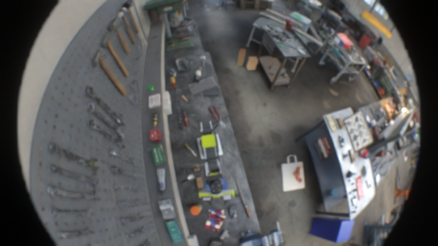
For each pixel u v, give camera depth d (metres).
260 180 2.028
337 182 1.791
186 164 1.231
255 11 4.018
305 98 2.601
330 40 3.365
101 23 0.461
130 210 0.538
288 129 2.342
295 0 4.925
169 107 1.124
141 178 0.774
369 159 1.303
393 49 2.291
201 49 1.857
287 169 2.073
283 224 1.748
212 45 3.118
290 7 4.581
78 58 0.339
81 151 0.343
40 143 0.162
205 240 0.976
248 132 2.314
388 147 0.941
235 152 1.279
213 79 1.580
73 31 0.282
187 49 1.860
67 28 0.239
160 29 1.521
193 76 1.598
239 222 1.045
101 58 0.477
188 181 1.176
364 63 2.063
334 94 2.692
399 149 1.233
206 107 1.446
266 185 1.997
